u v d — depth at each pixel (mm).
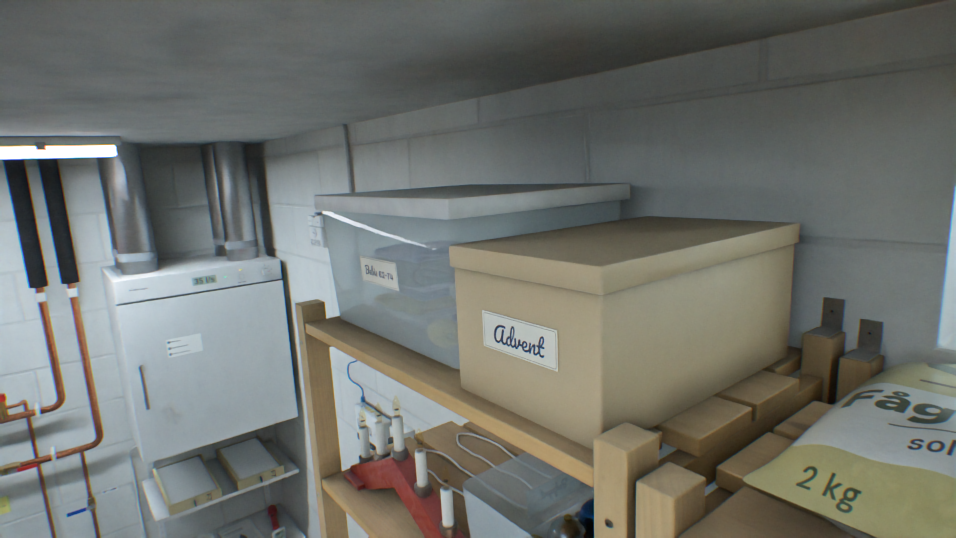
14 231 2133
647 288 499
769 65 720
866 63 638
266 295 2283
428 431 1196
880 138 638
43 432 2265
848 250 681
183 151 2452
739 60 749
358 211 816
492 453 1091
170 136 1831
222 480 2470
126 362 2004
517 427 546
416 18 550
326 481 1020
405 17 544
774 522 418
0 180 2090
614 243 573
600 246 557
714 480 538
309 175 1992
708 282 562
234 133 1834
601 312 464
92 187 2267
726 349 602
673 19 603
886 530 347
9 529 2235
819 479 388
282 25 552
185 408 2145
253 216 2334
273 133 1913
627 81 892
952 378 450
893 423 396
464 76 912
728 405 572
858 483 373
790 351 719
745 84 748
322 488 1035
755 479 411
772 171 737
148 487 2442
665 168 862
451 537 797
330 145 1813
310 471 2509
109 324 2360
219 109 1188
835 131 673
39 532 2298
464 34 625
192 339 2130
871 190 653
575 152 1000
